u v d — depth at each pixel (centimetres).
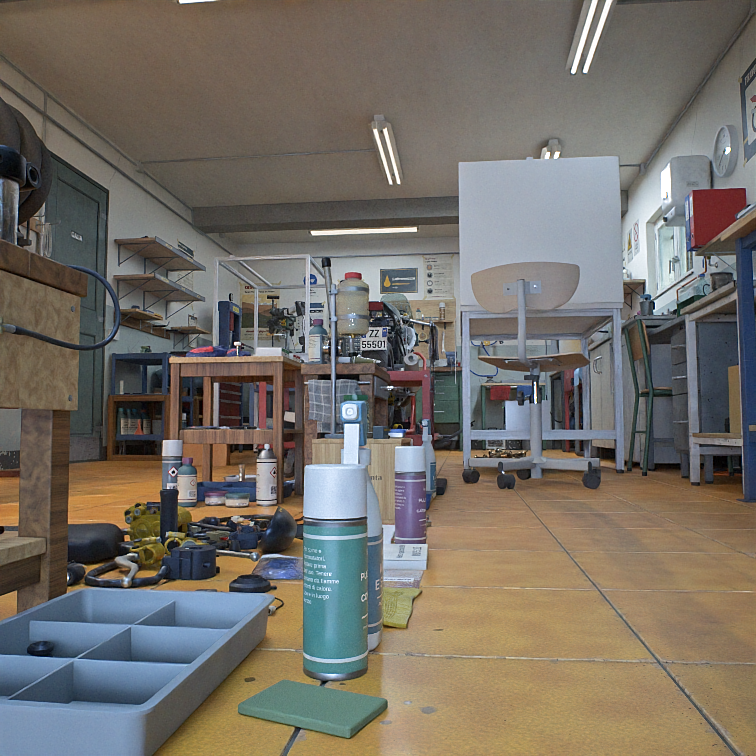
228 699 63.1
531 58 430.7
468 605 96.9
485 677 68.6
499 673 69.7
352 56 428.6
